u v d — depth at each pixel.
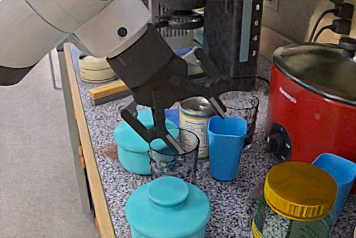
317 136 0.594
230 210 0.605
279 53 0.699
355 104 0.533
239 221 0.583
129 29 0.431
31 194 2.015
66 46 1.325
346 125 0.555
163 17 0.889
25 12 0.323
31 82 3.337
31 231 1.774
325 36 0.946
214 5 0.964
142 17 0.441
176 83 0.491
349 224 0.567
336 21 0.835
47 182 2.109
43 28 0.338
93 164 0.714
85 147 0.764
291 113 0.633
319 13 0.952
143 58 0.452
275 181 0.396
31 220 1.840
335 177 0.569
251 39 0.909
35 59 0.372
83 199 1.724
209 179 0.676
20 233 1.759
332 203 0.374
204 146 0.705
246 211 0.593
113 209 0.608
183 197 0.492
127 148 0.650
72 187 2.074
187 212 0.495
